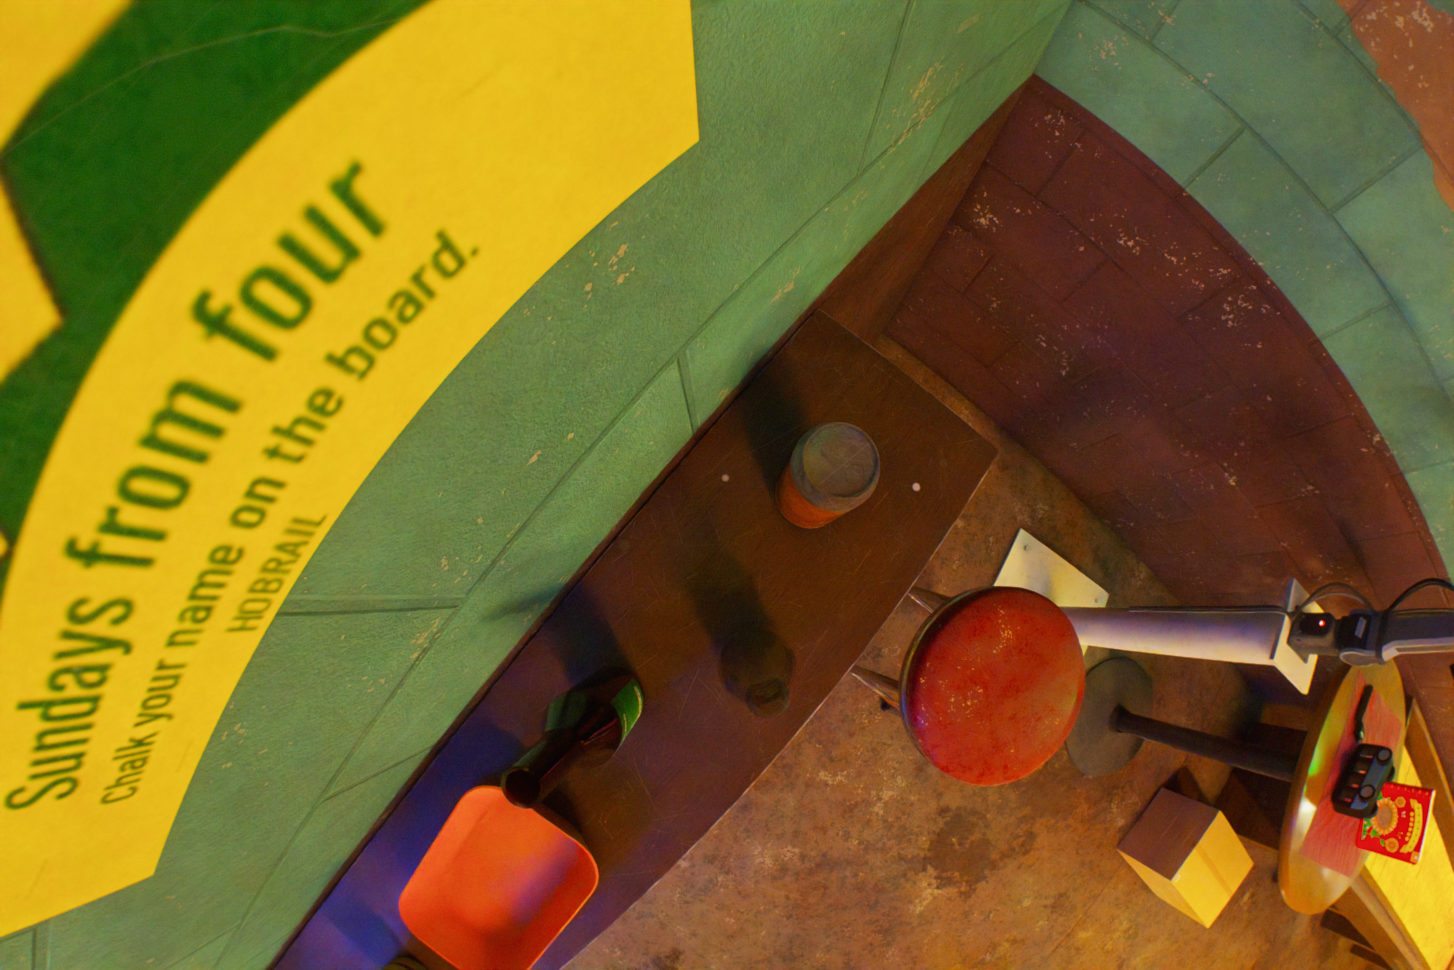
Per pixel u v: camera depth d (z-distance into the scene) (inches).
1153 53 17.35
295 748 6.98
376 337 4.19
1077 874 48.24
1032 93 25.68
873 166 13.52
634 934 47.30
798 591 18.25
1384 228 12.27
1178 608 30.62
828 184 11.75
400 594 7.77
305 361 3.58
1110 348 38.67
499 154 3.95
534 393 7.71
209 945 6.29
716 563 18.44
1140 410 40.90
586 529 15.00
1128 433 44.47
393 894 14.84
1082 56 20.89
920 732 27.22
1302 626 19.64
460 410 6.33
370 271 3.64
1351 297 16.74
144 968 3.60
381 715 9.91
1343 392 20.89
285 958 13.09
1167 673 54.52
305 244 2.90
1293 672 20.00
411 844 15.52
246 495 3.68
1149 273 29.86
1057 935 45.92
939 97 13.50
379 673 8.68
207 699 4.19
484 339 5.83
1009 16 12.49
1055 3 15.89
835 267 18.66
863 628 17.96
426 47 2.56
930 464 19.35
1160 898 45.98
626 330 8.89
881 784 52.28
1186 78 16.99
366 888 14.79
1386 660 13.37
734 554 18.52
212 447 3.06
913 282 52.43
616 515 16.84
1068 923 46.31
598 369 9.02
